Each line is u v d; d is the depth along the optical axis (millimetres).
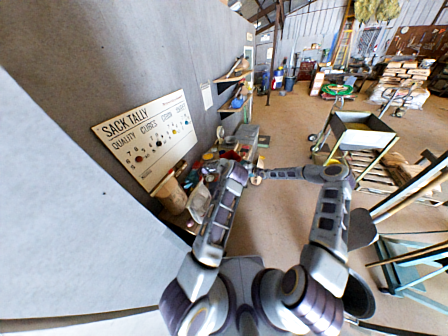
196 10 1033
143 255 527
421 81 3685
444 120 2851
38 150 228
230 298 444
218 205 427
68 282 300
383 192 1733
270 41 7518
